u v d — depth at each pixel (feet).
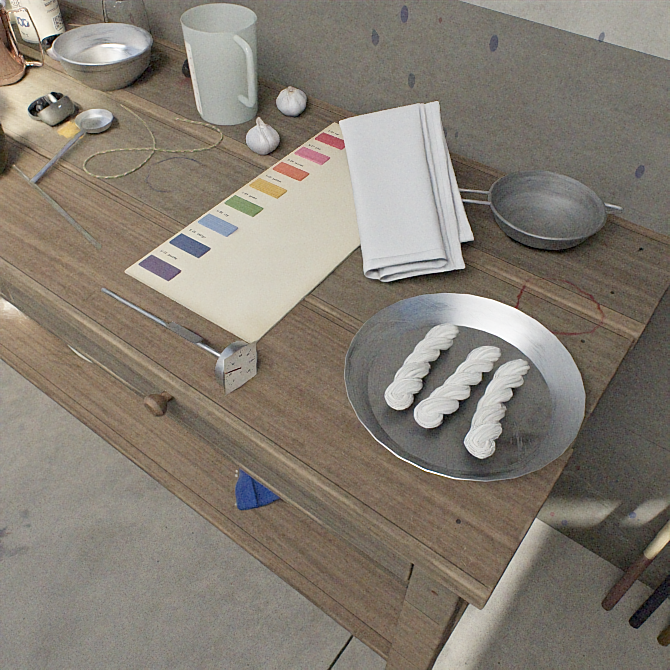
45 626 4.294
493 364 2.280
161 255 2.680
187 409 2.576
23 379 5.707
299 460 2.042
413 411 2.178
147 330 2.408
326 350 2.363
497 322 2.428
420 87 3.292
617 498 4.232
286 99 3.421
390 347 2.374
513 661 4.221
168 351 2.340
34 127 3.375
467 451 2.075
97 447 5.250
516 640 4.311
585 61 2.726
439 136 2.658
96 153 3.202
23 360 4.839
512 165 3.235
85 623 4.314
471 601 1.824
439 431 2.126
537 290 2.626
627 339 2.442
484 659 4.224
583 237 2.599
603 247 2.815
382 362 2.324
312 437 2.103
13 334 5.015
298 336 2.407
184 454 4.318
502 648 4.274
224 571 4.579
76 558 4.615
